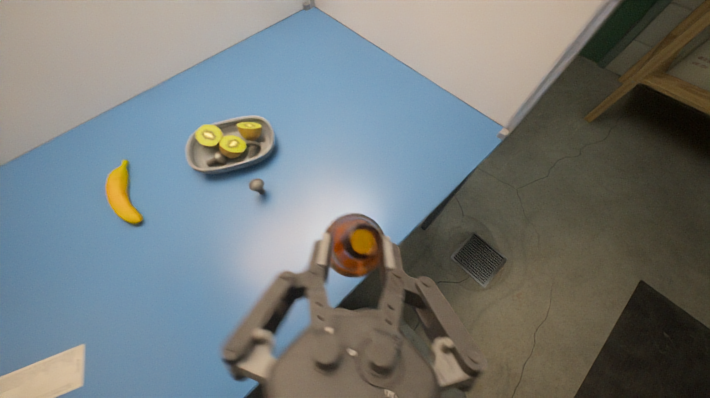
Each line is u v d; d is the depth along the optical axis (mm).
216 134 560
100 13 539
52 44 522
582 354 1030
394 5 625
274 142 607
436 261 1201
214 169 532
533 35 455
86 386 402
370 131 616
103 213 533
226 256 489
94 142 615
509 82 538
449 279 1165
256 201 539
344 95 670
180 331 434
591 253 1206
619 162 1423
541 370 1009
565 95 1651
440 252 1219
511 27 472
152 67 666
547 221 1279
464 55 574
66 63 553
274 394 108
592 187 1358
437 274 1175
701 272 1160
